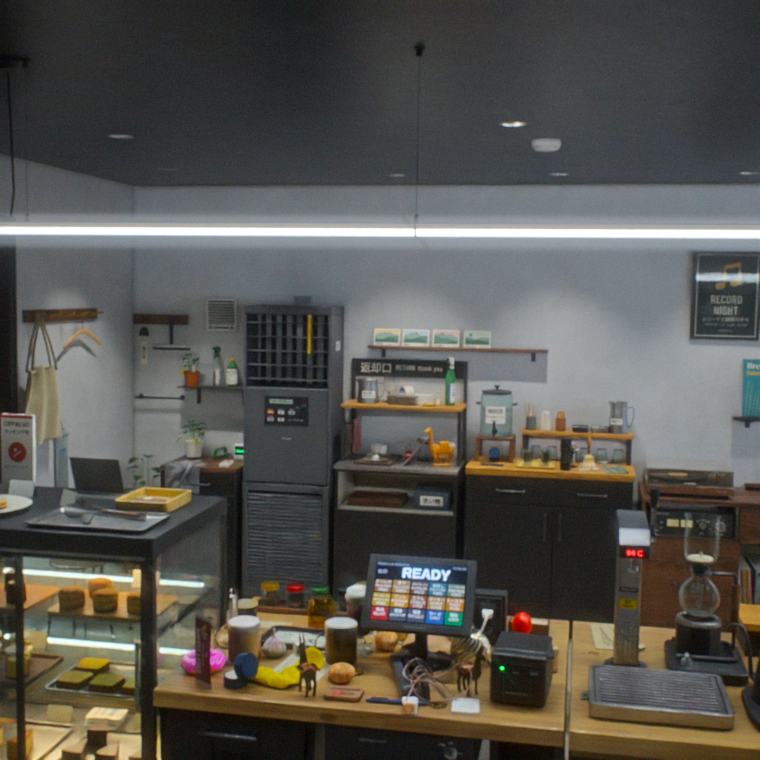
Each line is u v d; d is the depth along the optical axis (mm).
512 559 5316
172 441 6059
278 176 5358
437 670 2449
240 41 2441
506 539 5314
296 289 5838
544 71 2717
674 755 2091
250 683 2354
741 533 5042
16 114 3539
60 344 5215
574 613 5275
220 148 4318
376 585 2475
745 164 4565
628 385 5518
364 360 5780
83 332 5353
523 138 3902
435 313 5692
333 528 5691
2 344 4766
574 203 5499
